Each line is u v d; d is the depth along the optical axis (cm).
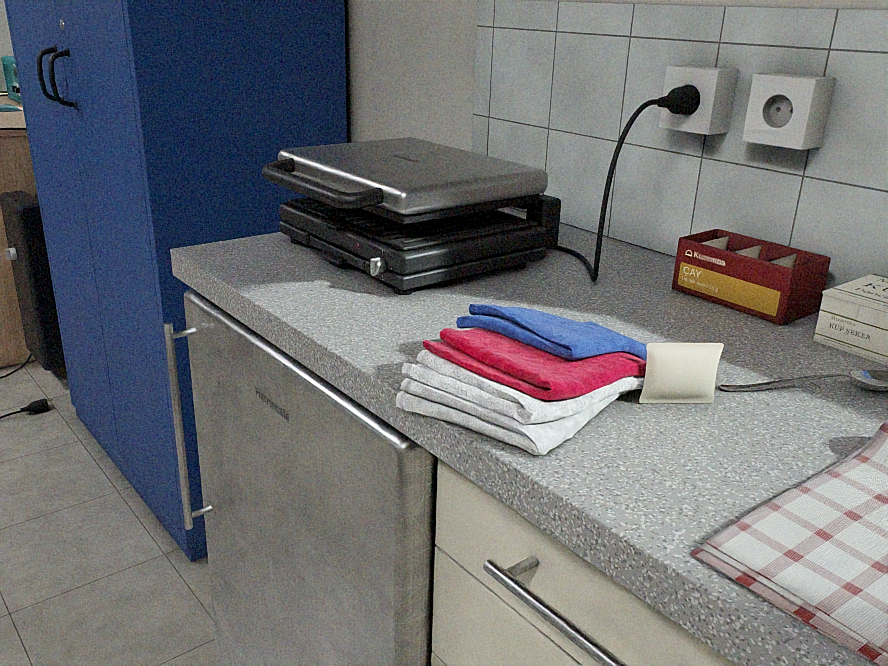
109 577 187.9
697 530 59.1
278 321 95.3
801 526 58.7
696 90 108.2
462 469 72.1
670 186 120.0
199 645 169.3
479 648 83.7
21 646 168.2
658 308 101.7
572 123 132.1
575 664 72.0
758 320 98.8
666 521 60.0
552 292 106.1
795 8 100.6
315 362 90.1
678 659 62.1
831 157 100.9
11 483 221.9
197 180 164.5
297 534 104.3
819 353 90.0
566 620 65.5
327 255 112.1
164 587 185.2
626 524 59.5
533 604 67.6
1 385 275.0
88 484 222.3
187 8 153.1
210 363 115.7
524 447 68.3
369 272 106.1
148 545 198.8
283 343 95.5
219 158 165.9
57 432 247.4
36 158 222.5
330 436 91.1
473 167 110.4
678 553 56.6
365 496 87.6
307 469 97.7
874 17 93.9
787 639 49.4
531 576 74.2
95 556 194.6
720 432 72.7
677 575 54.9
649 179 122.6
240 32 160.6
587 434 71.6
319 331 91.5
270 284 105.6
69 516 208.8
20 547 197.1
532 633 76.0
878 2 93.8
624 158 125.4
